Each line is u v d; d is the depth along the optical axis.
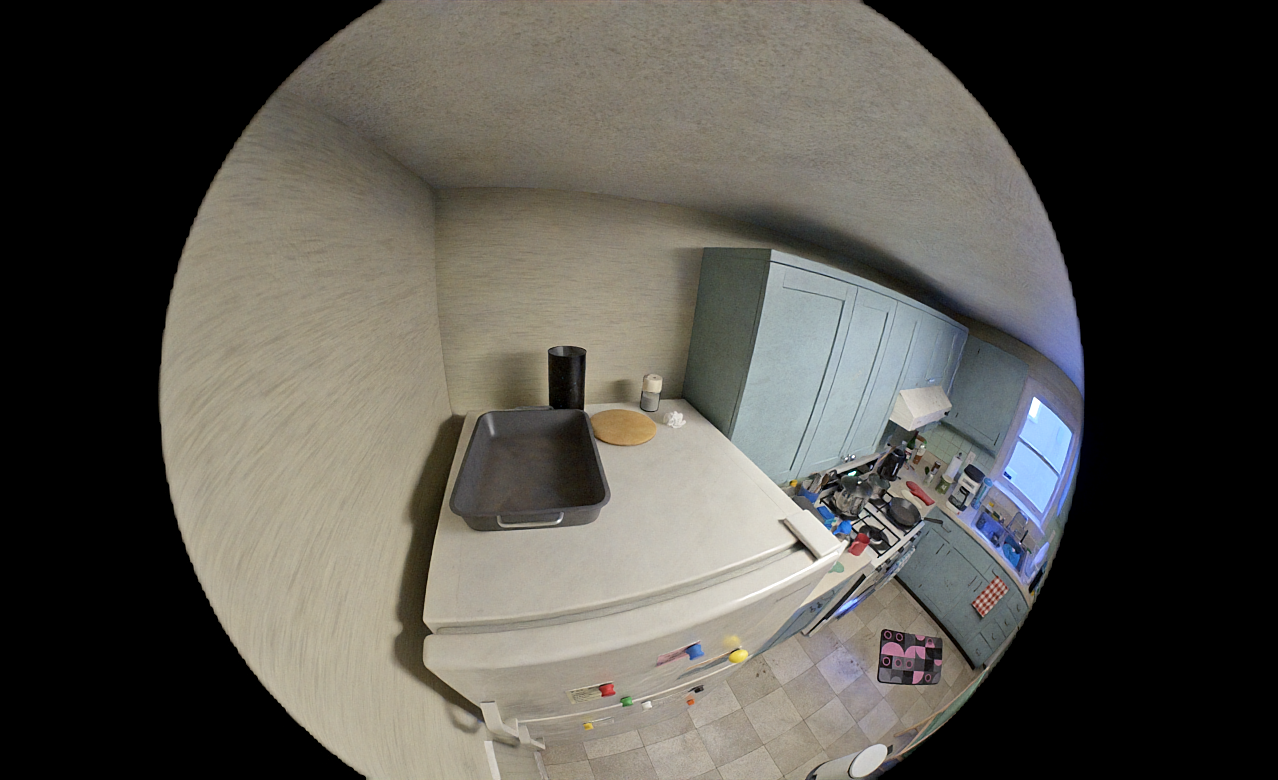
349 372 0.323
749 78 0.178
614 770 0.833
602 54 0.170
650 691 0.527
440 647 0.280
